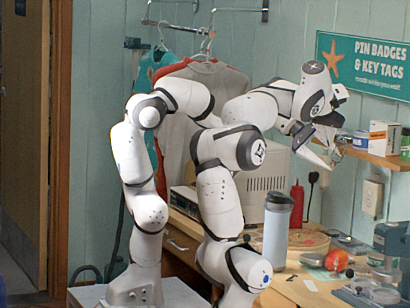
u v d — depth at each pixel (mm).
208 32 3786
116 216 5165
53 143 4964
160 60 4333
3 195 5948
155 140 3879
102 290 3282
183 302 3201
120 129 3009
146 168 3047
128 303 3109
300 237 3226
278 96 2749
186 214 3615
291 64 3746
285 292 2869
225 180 2402
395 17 3136
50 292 5129
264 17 3902
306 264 3044
